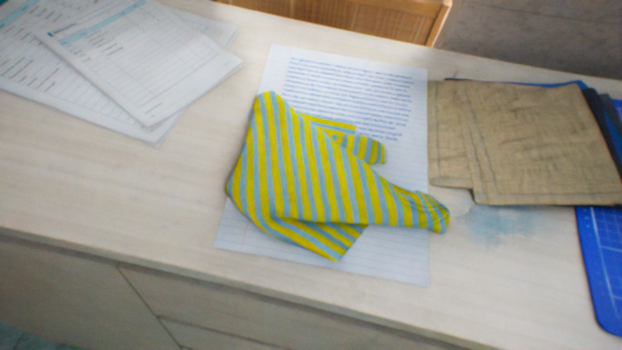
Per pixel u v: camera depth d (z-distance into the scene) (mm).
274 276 399
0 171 436
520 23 592
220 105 505
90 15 563
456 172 473
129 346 962
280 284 395
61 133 466
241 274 398
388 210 414
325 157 450
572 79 572
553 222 454
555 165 472
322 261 409
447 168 476
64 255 447
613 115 523
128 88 501
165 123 482
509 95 524
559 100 520
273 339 574
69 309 716
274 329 524
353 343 492
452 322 390
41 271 527
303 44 573
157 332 729
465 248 430
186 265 398
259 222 408
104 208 423
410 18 640
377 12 643
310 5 657
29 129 466
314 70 547
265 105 480
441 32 738
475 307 399
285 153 447
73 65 510
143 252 402
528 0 566
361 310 389
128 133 470
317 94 526
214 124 489
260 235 419
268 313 468
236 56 539
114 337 890
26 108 480
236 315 508
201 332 645
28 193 426
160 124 481
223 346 705
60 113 480
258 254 408
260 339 593
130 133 470
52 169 442
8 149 451
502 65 579
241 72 537
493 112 510
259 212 407
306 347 568
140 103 492
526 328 393
